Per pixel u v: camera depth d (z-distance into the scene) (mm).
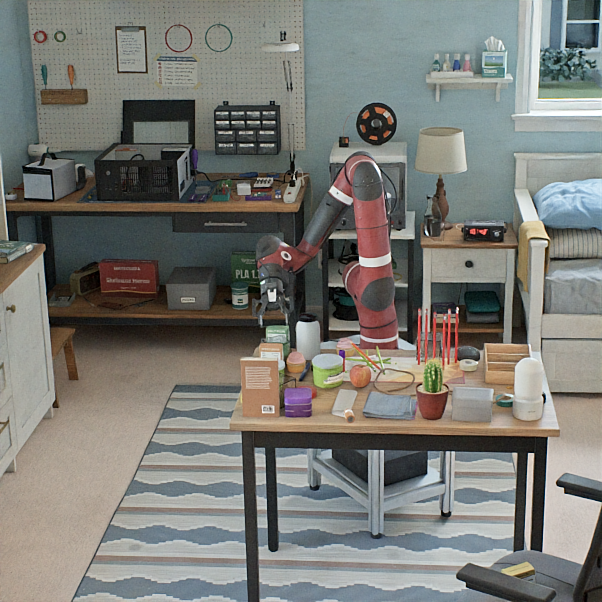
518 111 6208
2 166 6087
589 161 6222
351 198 4216
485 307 6045
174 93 6322
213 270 6363
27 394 5094
